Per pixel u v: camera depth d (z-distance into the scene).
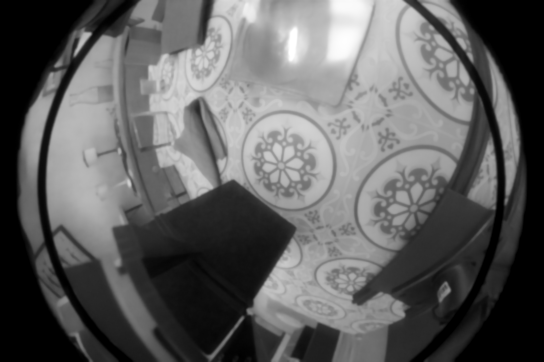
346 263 0.195
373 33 0.076
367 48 0.087
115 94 0.347
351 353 0.210
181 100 0.256
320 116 0.141
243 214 0.198
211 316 0.089
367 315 0.213
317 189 0.177
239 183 0.250
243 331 0.083
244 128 0.200
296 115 0.155
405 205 0.123
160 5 0.144
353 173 0.146
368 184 0.141
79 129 0.327
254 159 0.212
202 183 0.324
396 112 0.100
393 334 0.431
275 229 0.199
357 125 0.125
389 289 0.140
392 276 0.132
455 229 0.075
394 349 0.330
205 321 0.083
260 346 0.064
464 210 0.066
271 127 0.177
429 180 0.101
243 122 0.196
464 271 0.053
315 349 1.123
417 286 0.106
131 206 0.726
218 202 0.197
